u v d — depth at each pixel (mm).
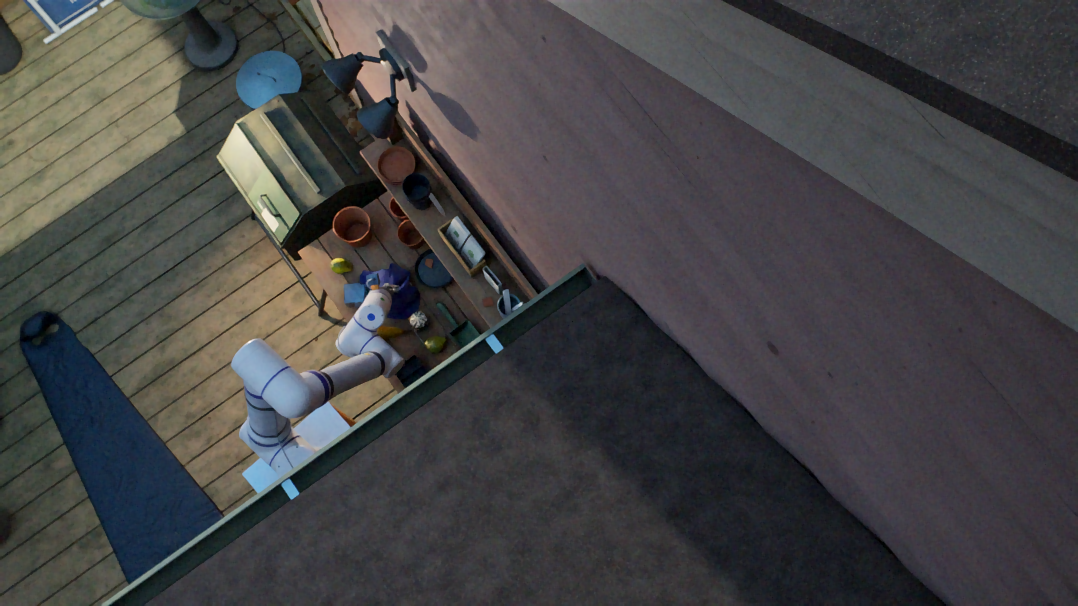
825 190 1222
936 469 1488
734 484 2119
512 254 3745
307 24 5185
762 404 2069
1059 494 1192
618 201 2061
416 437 2455
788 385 1850
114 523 4853
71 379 5033
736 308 1816
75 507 4881
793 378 1783
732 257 1687
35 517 4872
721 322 1976
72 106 5414
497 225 3645
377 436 2637
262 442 3732
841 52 811
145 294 5145
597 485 2219
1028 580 1443
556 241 2886
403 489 2372
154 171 5311
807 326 1574
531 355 2500
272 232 4329
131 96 5422
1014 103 683
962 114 724
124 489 4895
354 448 2622
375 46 3498
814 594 1926
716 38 1109
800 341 1653
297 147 4282
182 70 5456
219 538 2559
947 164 876
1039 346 1031
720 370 2191
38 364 5049
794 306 1573
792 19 844
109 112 5401
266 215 4330
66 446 4954
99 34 5520
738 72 1171
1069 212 772
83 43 5508
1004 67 708
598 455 2265
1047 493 1211
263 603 2298
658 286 2216
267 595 2308
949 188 942
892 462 1620
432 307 4193
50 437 4968
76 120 5393
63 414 4989
